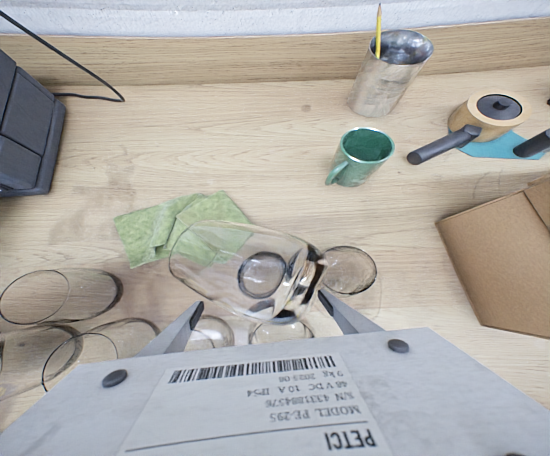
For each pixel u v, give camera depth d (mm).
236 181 447
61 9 408
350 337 86
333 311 150
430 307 369
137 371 76
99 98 515
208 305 368
